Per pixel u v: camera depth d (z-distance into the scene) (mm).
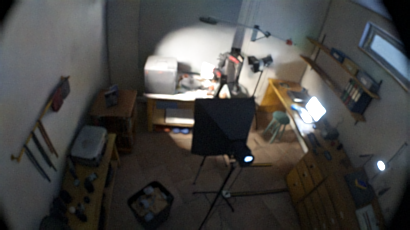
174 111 2971
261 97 3488
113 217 1846
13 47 694
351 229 1184
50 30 1073
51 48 1158
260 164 2723
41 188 1096
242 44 2760
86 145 1675
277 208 2219
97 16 1959
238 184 2441
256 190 2400
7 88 713
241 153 1234
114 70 2885
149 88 2331
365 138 1755
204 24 2384
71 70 1600
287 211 2191
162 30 2397
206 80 2839
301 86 3226
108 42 2545
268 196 2347
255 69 2608
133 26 2435
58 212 1081
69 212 1280
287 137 3255
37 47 961
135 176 2299
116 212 1899
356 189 1451
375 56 1596
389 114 1377
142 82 3098
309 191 1984
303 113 2548
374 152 1578
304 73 3134
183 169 2499
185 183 2350
